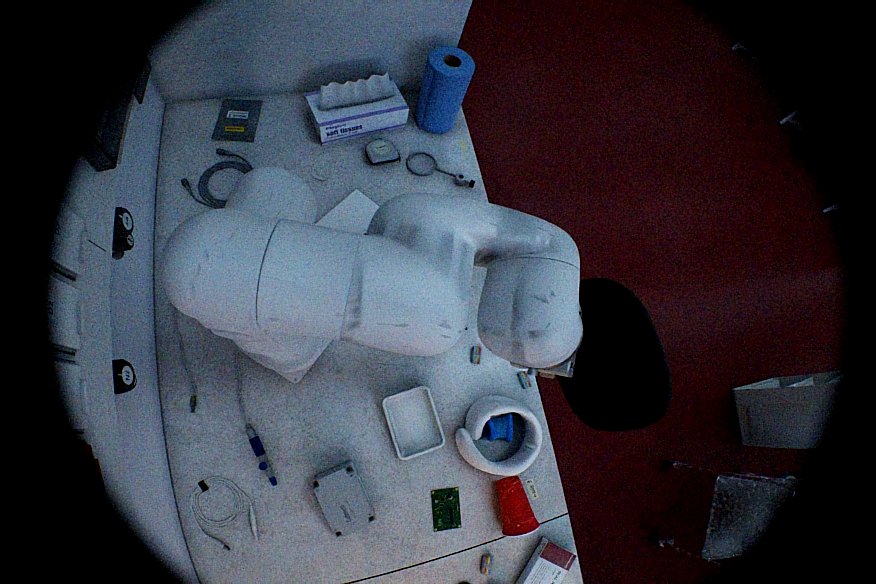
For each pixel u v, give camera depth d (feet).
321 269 0.660
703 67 10.088
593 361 2.965
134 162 2.020
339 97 2.565
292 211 0.980
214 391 2.117
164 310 2.156
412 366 2.466
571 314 0.806
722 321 7.213
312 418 2.224
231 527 1.931
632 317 2.574
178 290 0.607
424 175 2.847
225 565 1.854
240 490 1.998
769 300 7.839
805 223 9.314
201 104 2.578
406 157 2.895
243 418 2.120
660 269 7.107
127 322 1.804
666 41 9.909
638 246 7.112
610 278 6.716
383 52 2.614
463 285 0.776
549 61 8.021
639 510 5.646
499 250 0.868
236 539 1.918
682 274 7.238
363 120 2.666
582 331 1.003
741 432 6.416
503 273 0.862
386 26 2.384
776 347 7.510
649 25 9.945
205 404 2.083
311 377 2.287
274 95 2.754
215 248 0.606
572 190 7.056
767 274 8.064
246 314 0.655
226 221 0.638
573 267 0.866
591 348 2.961
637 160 7.813
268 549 1.949
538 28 8.317
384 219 0.768
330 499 1.964
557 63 8.074
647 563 5.424
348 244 0.704
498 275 0.871
